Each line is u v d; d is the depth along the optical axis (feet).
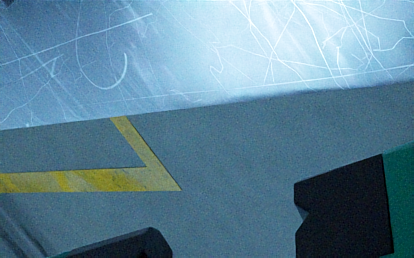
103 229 10.445
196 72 1.087
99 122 9.013
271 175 7.839
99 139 9.222
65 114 1.339
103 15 1.128
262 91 1.036
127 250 0.423
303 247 0.386
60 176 10.249
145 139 8.698
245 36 0.995
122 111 1.242
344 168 0.408
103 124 8.991
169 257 0.443
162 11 1.054
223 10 0.990
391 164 0.399
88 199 10.201
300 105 7.042
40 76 1.314
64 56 1.241
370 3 0.860
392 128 6.593
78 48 1.208
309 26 0.927
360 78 0.930
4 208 11.796
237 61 1.029
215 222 8.875
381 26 0.870
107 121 8.910
